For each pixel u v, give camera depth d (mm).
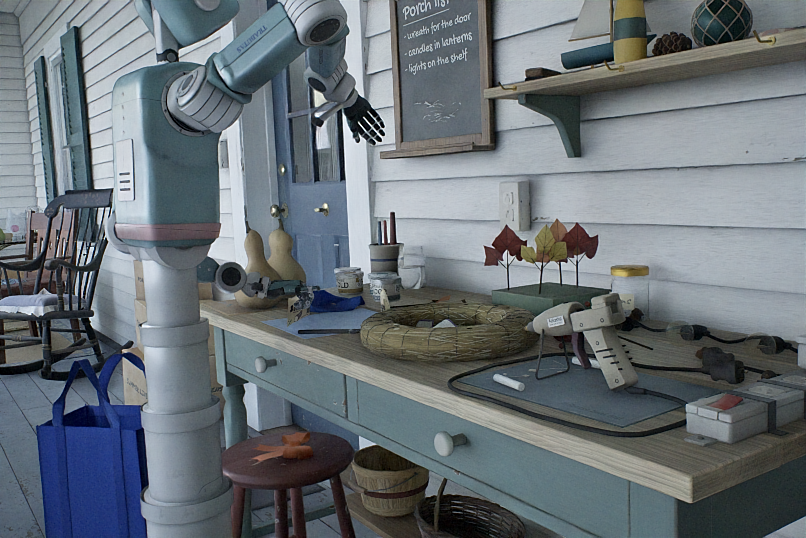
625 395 998
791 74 1272
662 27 1473
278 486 1597
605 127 1619
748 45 1128
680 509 809
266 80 1194
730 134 1377
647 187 1542
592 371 1125
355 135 1446
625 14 1346
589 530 919
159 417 1317
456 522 1911
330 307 1817
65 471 2264
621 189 1597
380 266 2150
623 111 1561
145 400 3477
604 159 1618
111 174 5154
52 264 4203
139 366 2387
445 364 1220
